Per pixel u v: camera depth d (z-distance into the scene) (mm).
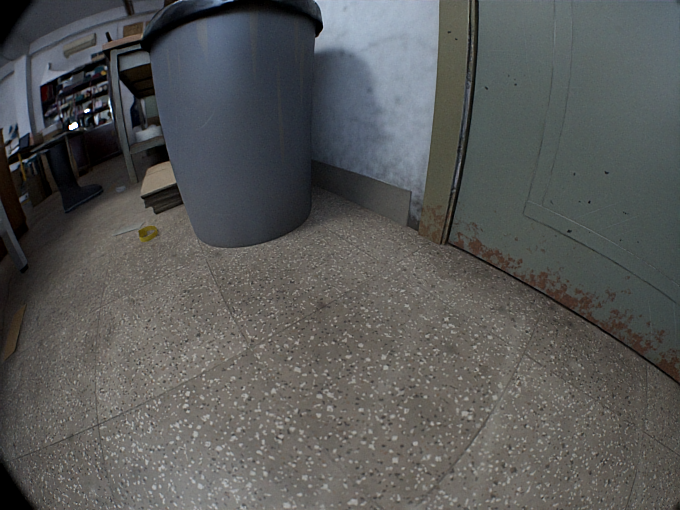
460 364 255
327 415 208
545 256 317
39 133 1189
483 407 206
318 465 165
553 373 224
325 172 673
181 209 622
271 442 179
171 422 172
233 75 268
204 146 319
